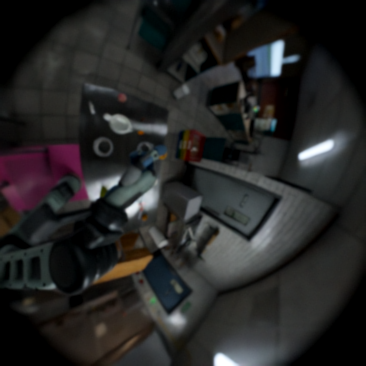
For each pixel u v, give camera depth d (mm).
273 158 2800
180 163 2052
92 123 285
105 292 901
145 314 961
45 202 178
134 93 799
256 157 3441
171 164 1884
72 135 569
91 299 656
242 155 1471
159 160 693
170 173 1975
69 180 376
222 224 1568
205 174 1836
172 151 1751
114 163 469
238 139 3662
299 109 1183
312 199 451
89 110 243
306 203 511
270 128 2256
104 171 442
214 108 1823
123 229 702
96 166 396
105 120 324
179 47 376
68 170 404
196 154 1750
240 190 1313
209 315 1000
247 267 1124
